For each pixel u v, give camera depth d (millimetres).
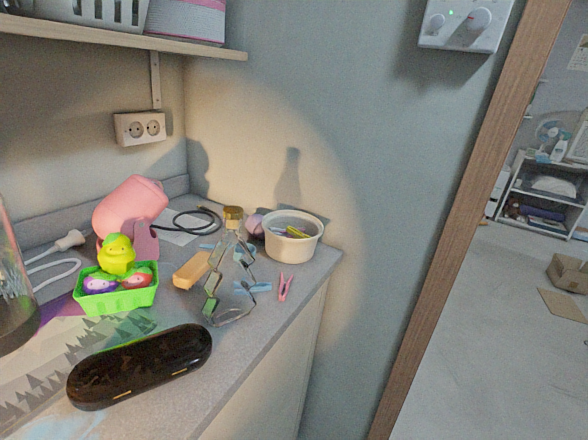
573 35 2858
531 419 1334
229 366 433
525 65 473
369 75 596
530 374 1549
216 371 423
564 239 3071
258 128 757
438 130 568
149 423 355
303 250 660
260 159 784
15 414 346
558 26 443
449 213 595
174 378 395
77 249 630
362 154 652
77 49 591
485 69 507
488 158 535
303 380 889
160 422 358
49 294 513
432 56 537
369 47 580
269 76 699
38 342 430
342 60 611
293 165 742
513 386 1474
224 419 477
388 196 654
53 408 358
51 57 560
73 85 604
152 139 758
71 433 337
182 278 536
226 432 500
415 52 547
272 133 743
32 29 356
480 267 2422
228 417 488
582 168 2811
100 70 638
